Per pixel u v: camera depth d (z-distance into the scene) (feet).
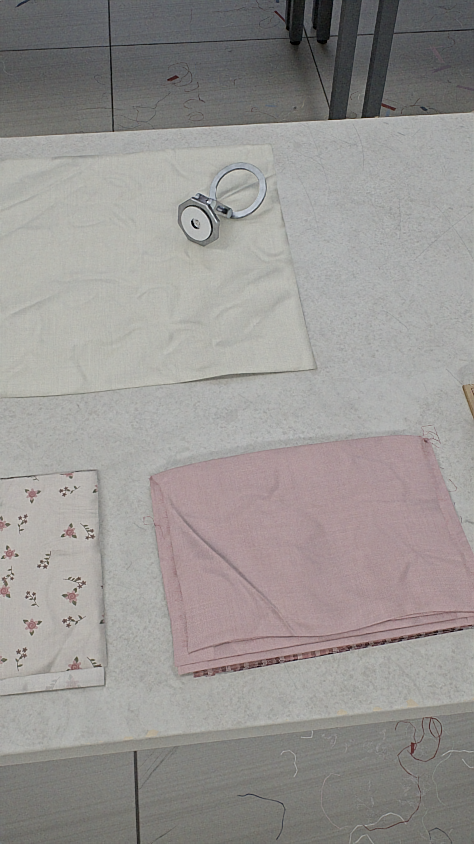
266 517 1.873
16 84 7.498
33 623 1.735
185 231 2.478
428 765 3.943
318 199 2.633
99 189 2.644
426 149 2.806
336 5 8.484
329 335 2.271
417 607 1.750
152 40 8.006
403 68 7.763
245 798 3.841
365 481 1.937
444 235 2.535
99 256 2.450
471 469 2.006
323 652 1.712
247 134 2.844
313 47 7.974
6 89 7.445
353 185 2.679
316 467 1.961
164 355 2.214
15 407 2.102
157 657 1.707
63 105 7.302
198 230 2.438
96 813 3.796
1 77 7.566
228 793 3.853
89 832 3.747
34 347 2.223
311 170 2.725
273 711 1.643
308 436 2.059
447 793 3.867
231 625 1.718
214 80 7.588
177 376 2.167
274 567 1.796
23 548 1.834
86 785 3.869
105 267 2.422
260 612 1.735
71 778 3.887
